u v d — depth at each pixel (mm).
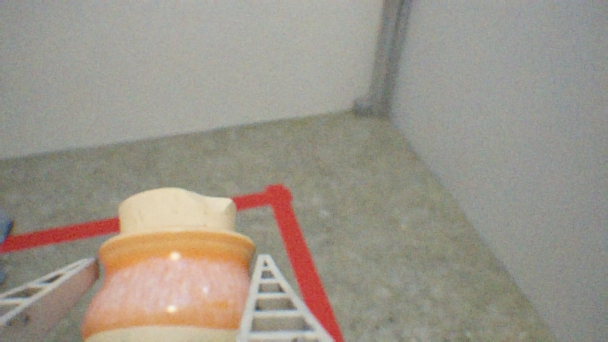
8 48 583
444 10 596
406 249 580
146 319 131
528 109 479
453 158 634
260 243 578
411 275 549
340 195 651
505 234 551
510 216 536
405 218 622
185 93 702
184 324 133
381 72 751
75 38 600
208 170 682
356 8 693
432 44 638
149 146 720
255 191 651
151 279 139
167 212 156
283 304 121
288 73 733
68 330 477
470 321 504
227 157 707
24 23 569
